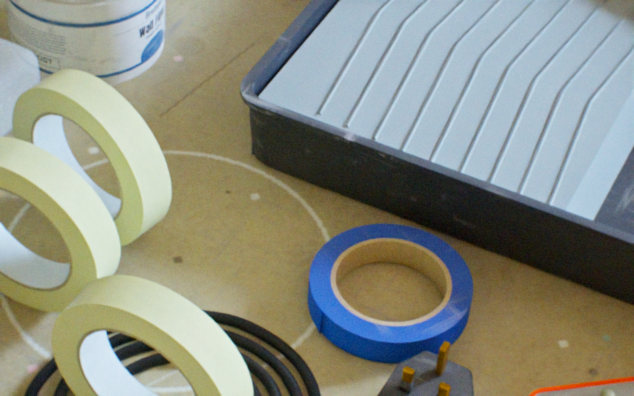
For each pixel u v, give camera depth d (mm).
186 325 809
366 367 939
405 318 970
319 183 1045
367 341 931
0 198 1026
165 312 810
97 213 895
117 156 928
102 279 840
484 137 1041
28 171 881
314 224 1026
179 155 1067
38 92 948
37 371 922
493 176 1014
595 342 965
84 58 1093
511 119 1057
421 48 1093
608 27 1144
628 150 1090
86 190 893
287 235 1017
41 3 1060
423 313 974
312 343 951
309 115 1030
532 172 1024
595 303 989
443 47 1100
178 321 809
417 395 894
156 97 1110
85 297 830
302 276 991
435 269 984
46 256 990
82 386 875
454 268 975
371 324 937
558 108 1073
